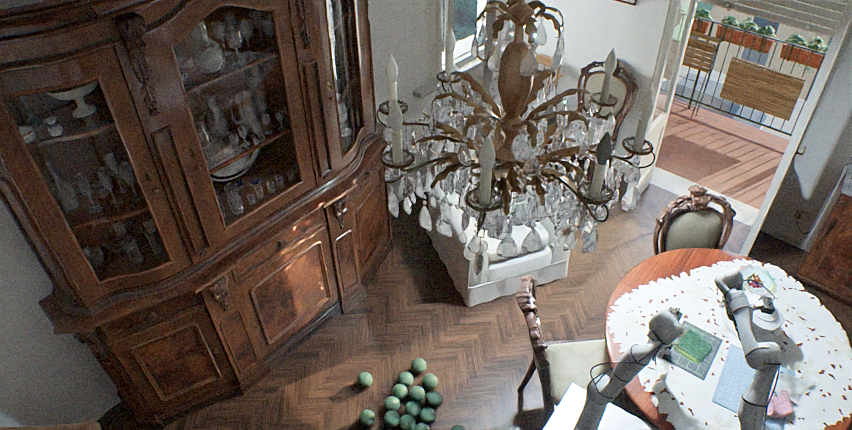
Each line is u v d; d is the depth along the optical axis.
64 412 2.864
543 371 2.376
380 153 3.687
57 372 2.740
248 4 2.312
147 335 2.661
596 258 4.182
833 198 3.753
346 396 3.251
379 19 3.641
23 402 2.636
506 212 1.290
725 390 2.364
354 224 3.537
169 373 2.876
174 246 2.529
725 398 2.332
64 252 2.237
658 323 1.835
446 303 3.837
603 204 1.203
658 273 2.960
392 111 1.227
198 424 3.071
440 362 3.452
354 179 3.304
